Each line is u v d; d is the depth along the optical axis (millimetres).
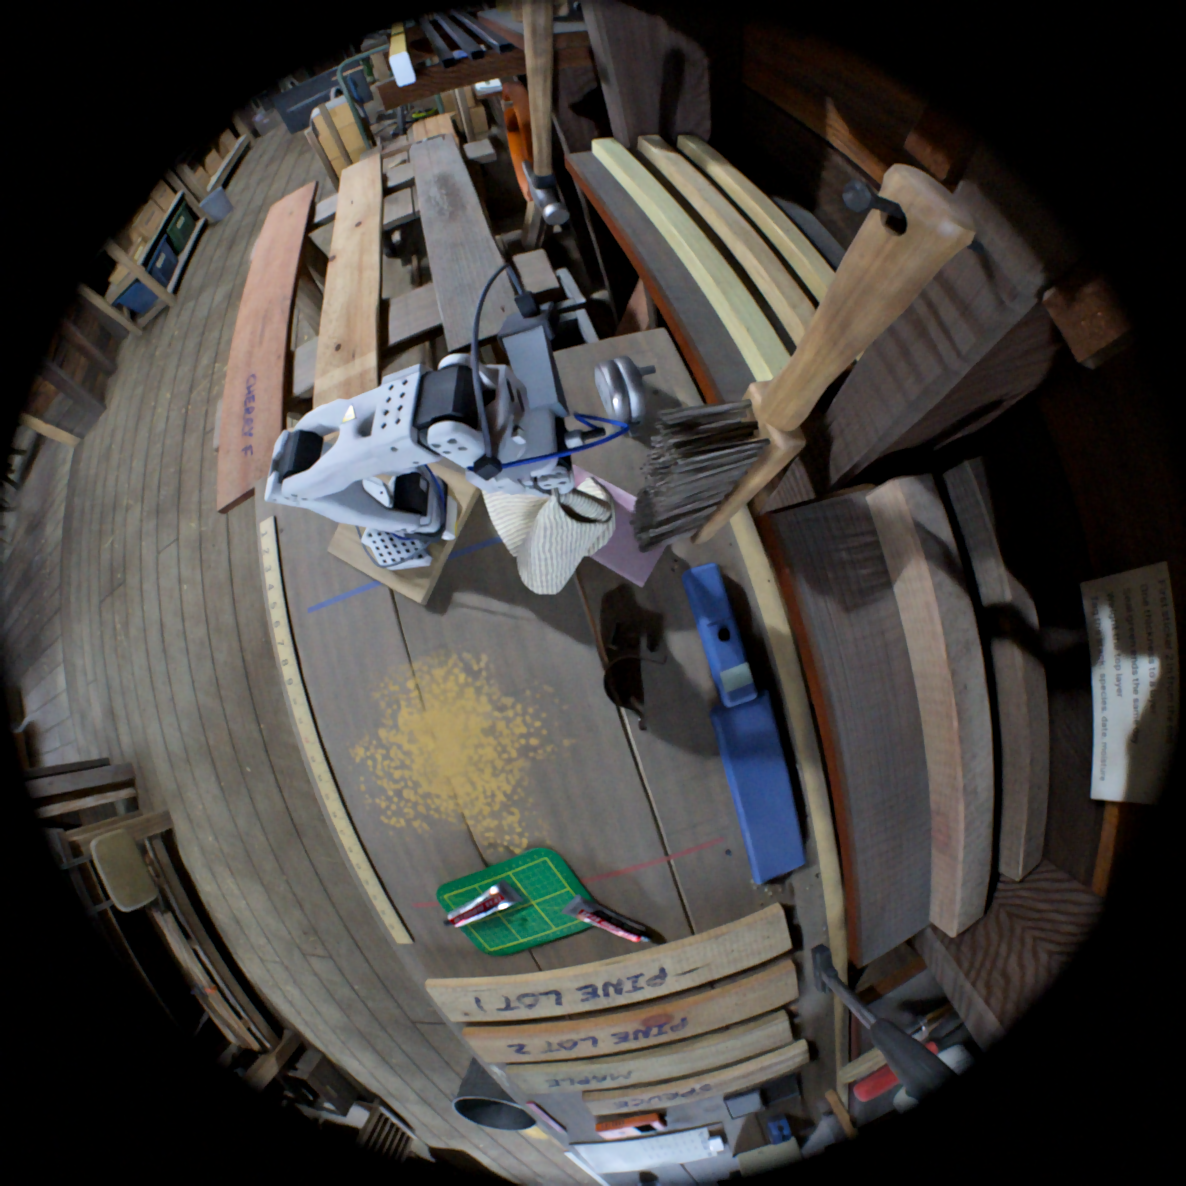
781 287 239
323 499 293
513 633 494
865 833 219
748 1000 412
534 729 483
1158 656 89
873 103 114
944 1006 183
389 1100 1035
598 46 162
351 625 496
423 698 487
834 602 235
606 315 1452
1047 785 180
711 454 184
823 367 130
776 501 440
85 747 1259
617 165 258
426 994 435
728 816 469
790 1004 426
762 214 252
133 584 1364
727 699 458
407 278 1496
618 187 275
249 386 665
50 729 1259
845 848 228
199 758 1278
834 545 238
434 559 485
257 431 652
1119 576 115
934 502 202
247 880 1217
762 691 470
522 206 1545
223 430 656
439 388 213
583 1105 396
